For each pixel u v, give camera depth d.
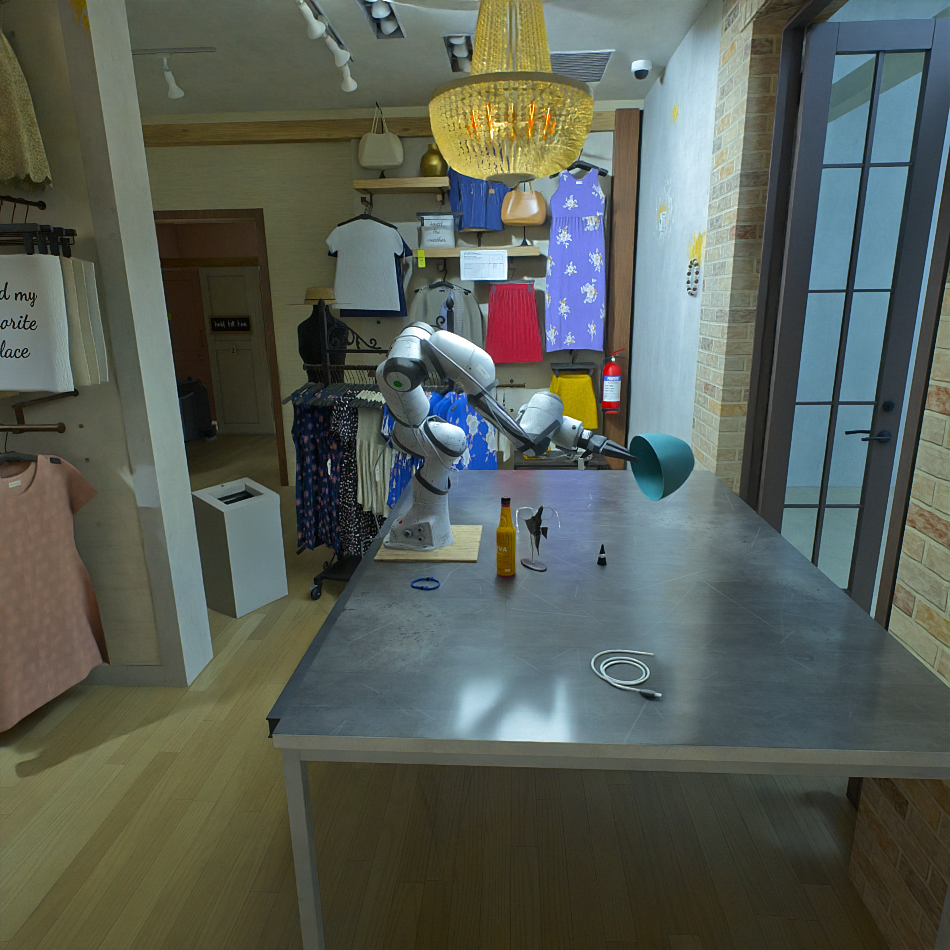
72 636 2.577
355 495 3.583
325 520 3.640
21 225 2.112
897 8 4.779
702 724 1.199
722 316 3.046
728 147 2.962
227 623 3.445
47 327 2.190
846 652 1.432
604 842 2.027
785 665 1.385
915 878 1.579
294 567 4.157
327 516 3.630
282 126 5.076
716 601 1.679
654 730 1.184
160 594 2.768
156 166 5.333
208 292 7.892
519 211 4.923
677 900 1.829
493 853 1.993
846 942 1.704
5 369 2.244
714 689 1.304
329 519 3.649
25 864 1.978
